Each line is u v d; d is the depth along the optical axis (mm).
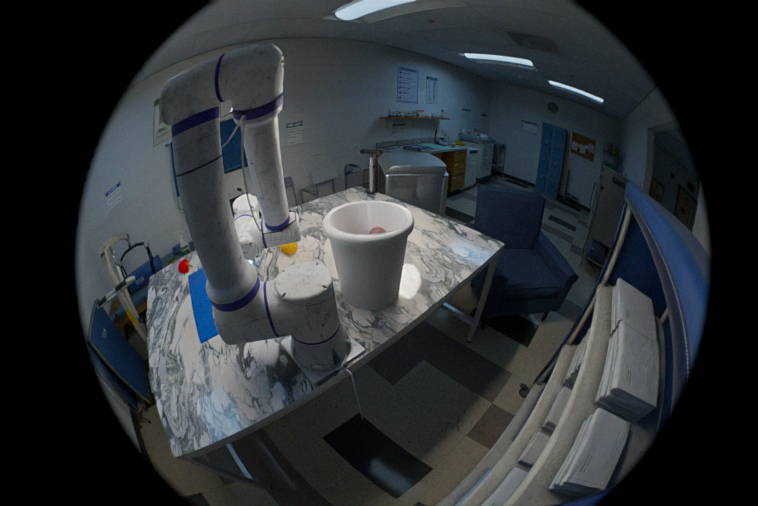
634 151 1859
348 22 1548
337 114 2796
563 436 344
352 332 868
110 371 530
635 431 225
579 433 324
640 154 1543
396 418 1354
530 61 2113
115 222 1075
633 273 685
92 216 682
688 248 115
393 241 779
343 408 1398
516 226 2066
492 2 787
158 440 627
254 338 583
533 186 5578
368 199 1878
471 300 2264
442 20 1446
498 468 573
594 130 3578
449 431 1259
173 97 203
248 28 1009
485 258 1263
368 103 3028
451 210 3921
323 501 792
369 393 1507
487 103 5186
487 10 971
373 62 2682
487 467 842
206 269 451
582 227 3813
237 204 752
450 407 1410
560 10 453
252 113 352
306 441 1155
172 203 1715
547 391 827
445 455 1113
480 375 1607
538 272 1810
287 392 644
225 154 1951
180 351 666
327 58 2216
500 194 1948
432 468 1040
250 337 574
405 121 3668
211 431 445
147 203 1430
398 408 1417
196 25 420
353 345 808
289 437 1156
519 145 5347
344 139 3067
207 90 245
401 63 2993
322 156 2957
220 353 716
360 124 3123
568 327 1899
